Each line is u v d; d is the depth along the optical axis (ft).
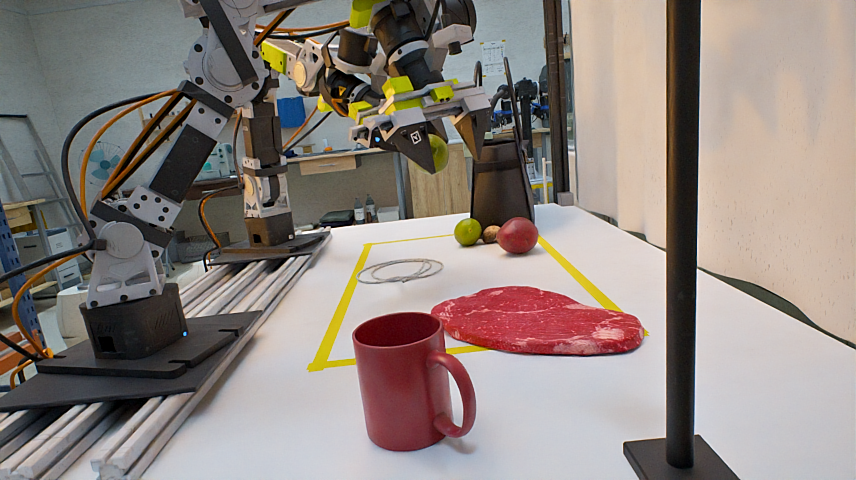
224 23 1.861
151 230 1.903
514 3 15.125
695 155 1.013
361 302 2.747
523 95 12.770
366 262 3.583
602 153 4.083
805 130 1.914
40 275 1.813
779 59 2.020
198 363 1.901
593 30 3.937
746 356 1.723
